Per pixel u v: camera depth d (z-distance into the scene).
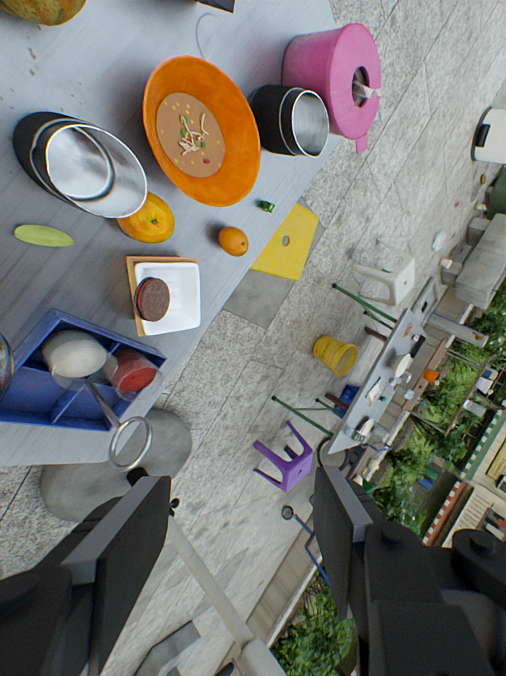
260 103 0.411
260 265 0.845
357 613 0.058
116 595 0.053
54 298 0.360
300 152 0.430
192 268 0.435
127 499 0.067
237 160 0.422
